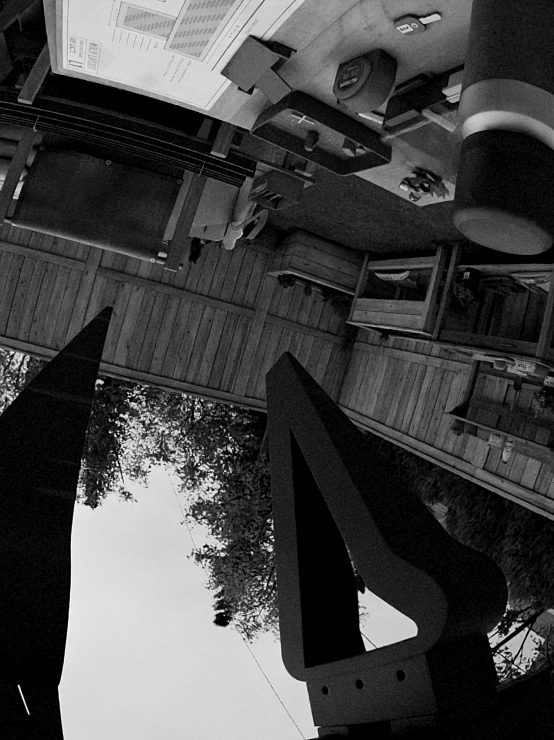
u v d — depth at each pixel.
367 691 0.076
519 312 3.658
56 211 1.813
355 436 0.103
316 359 5.933
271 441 0.118
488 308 3.902
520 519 3.964
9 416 0.063
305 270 4.970
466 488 4.709
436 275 3.863
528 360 2.759
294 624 0.099
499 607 0.074
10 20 1.312
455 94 0.420
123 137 1.789
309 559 0.103
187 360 5.363
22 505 0.054
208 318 5.381
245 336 5.568
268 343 5.680
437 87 0.472
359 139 0.675
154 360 5.228
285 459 0.111
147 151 1.846
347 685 0.081
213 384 5.511
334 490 0.096
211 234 2.938
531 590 3.889
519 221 0.235
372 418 5.332
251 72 0.566
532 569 3.705
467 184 0.253
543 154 0.228
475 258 3.954
